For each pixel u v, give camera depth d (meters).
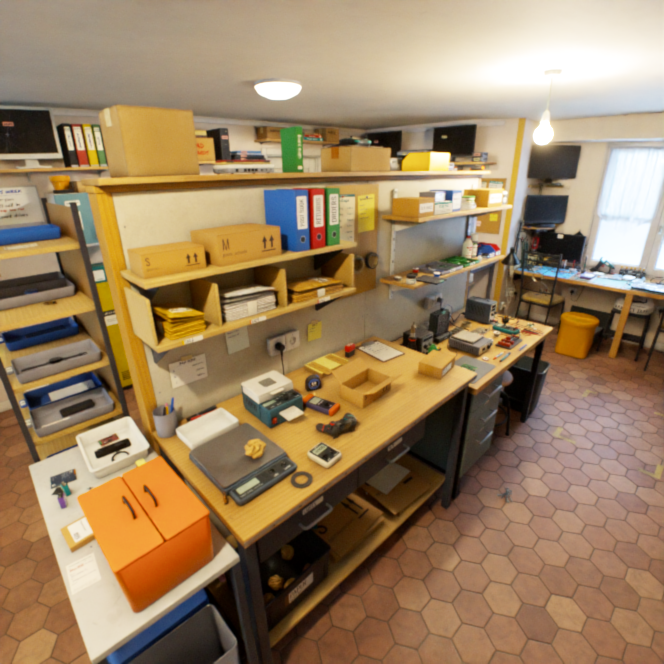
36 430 1.385
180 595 0.927
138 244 1.260
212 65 1.948
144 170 1.171
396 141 4.626
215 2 1.215
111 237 1.197
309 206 1.463
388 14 1.342
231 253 1.274
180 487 1.027
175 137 1.209
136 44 1.580
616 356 3.966
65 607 1.693
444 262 2.454
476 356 2.255
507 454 2.625
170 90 2.491
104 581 0.957
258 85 2.324
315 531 1.819
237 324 1.347
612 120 3.572
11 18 1.233
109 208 1.170
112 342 3.268
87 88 2.318
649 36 1.490
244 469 1.232
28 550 1.963
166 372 1.454
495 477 2.429
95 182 1.105
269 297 1.457
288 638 1.586
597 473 2.430
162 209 1.282
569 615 1.635
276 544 1.185
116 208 1.184
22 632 1.584
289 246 1.485
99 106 2.929
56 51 1.603
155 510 0.954
